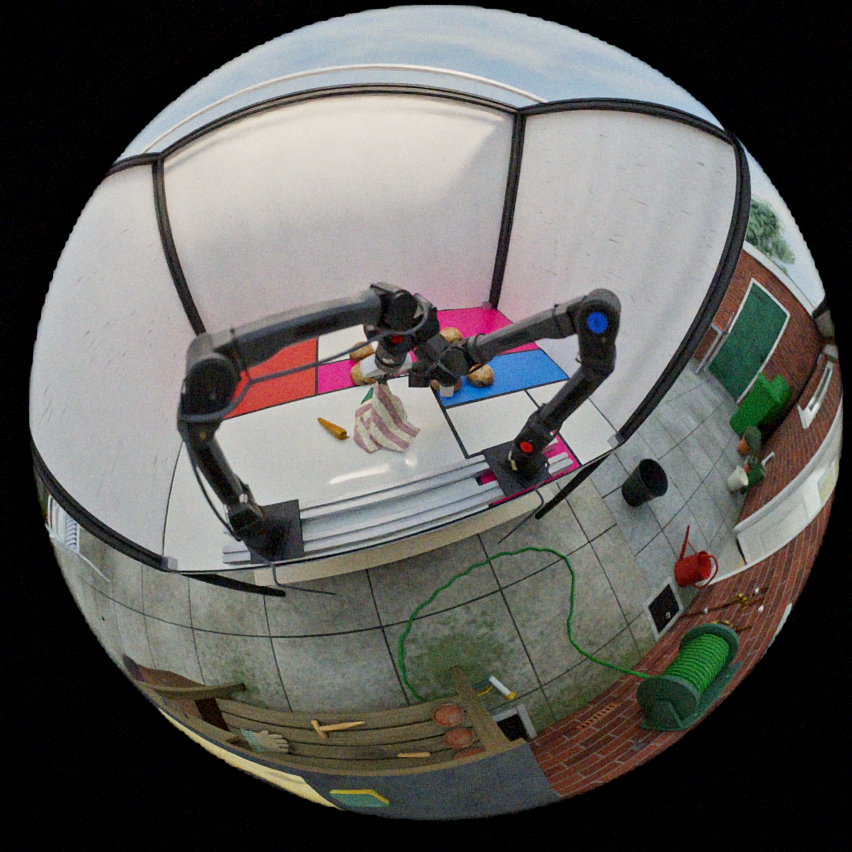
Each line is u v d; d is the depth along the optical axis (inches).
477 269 43.82
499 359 37.79
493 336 16.07
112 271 8.00
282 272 31.89
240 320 33.92
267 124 12.93
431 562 44.05
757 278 47.68
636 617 32.08
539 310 38.80
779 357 47.31
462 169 28.27
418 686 27.00
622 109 7.53
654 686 9.11
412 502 22.29
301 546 16.93
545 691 24.69
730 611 13.38
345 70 8.00
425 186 29.41
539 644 32.12
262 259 28.70
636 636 28.80
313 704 21.01
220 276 26.97
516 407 31.05
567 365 36.13
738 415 68.08
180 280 22.21
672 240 14.10
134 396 15.10
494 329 44.18
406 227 33.92
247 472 22.57
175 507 17.82
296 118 14.22
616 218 19.14
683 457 61.55
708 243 10.35
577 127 15.08
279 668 24.91
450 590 40.38
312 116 14.94
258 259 28.34
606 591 37.82
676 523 46.19
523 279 39.92
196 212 17.47
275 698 19.51
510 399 31.96
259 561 15.36
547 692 24.45
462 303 48.63
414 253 37.87
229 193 18.47
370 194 28.05
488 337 16.45
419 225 34.32
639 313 21.80
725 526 41.42
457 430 28.18
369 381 31.81
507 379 34.65
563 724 16.97
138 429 15.34
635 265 19.77
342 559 35.62
